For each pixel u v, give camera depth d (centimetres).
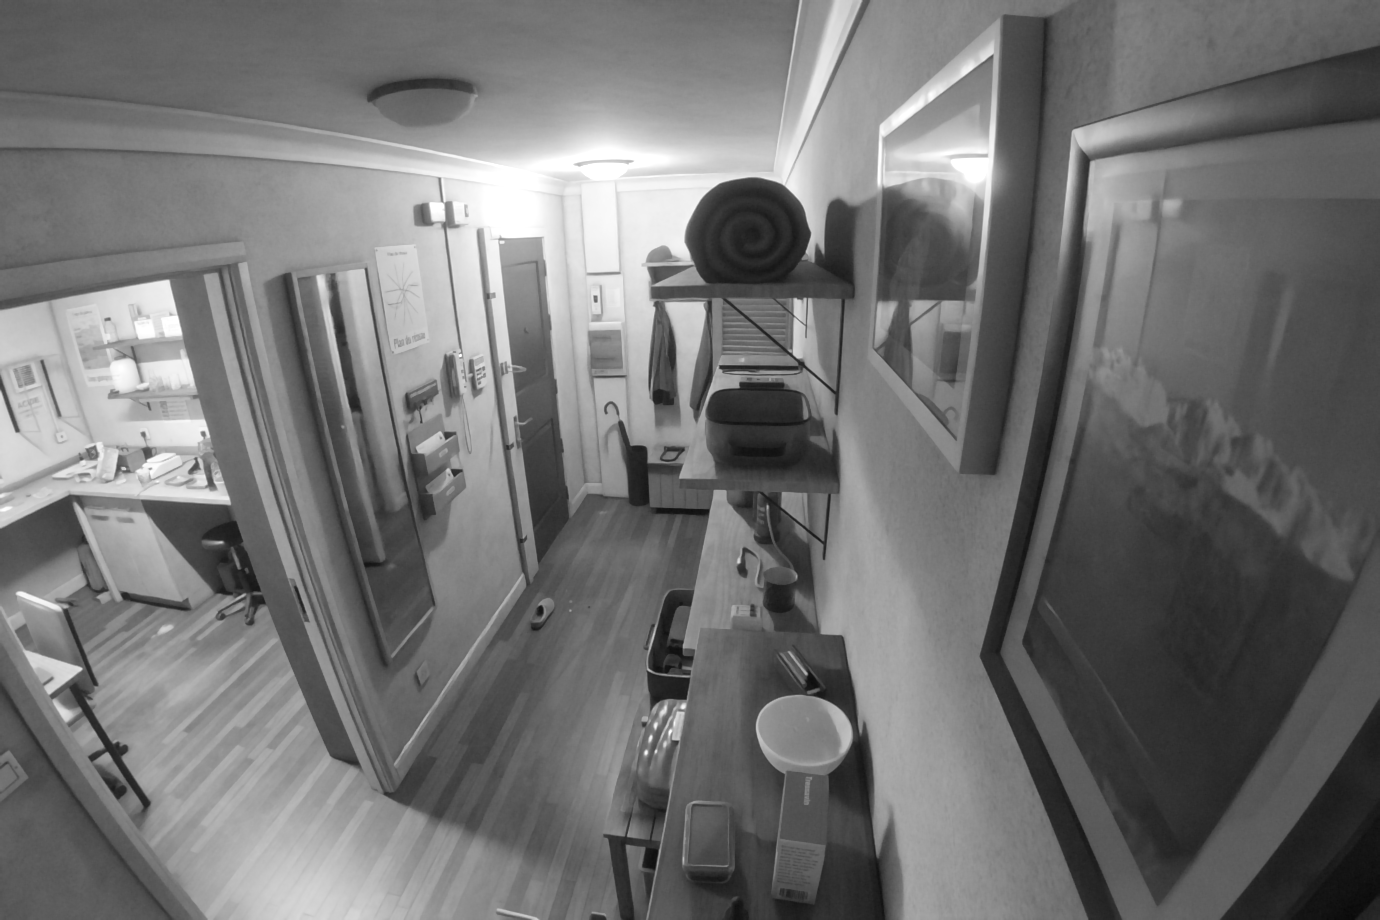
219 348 166.2
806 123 171.3
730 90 157.8
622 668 298.0
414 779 232.4
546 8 91.8
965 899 33.4
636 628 328.7
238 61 93.1
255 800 216.5
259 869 187.7
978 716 35.4
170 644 311.7
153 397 332.0
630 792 171.5
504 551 339.9
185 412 349.8
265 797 218.4
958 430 36.1
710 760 72.5
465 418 288.0
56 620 192.4
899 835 50.9
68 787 98.8
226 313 147.0
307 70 106.5
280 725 257.5
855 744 73.5
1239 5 12.8
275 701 272.5
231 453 181.8
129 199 110.8
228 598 359.5
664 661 220.8
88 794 102.2
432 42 102.4
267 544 195.4
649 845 160.2
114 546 329.7
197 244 131.8
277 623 211.4
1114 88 20.2
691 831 59.9
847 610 91.9
